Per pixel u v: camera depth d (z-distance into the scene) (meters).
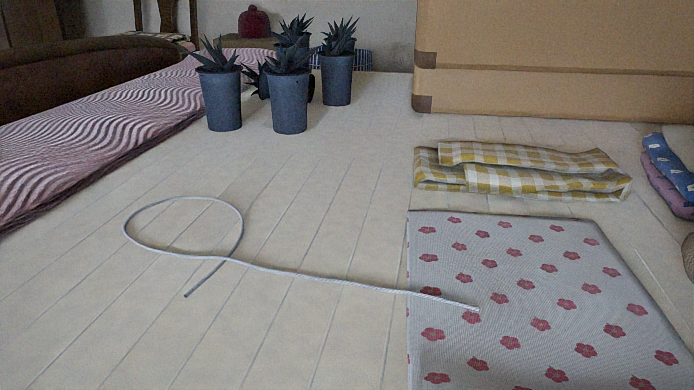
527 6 0.837
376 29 2.721
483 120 1.010
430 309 0.443
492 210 0.636
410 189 0.694
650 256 0.537
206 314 0.443
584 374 0.372
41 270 0.504
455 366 0.372
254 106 1.101
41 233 0.575
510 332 0.415
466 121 1.003
